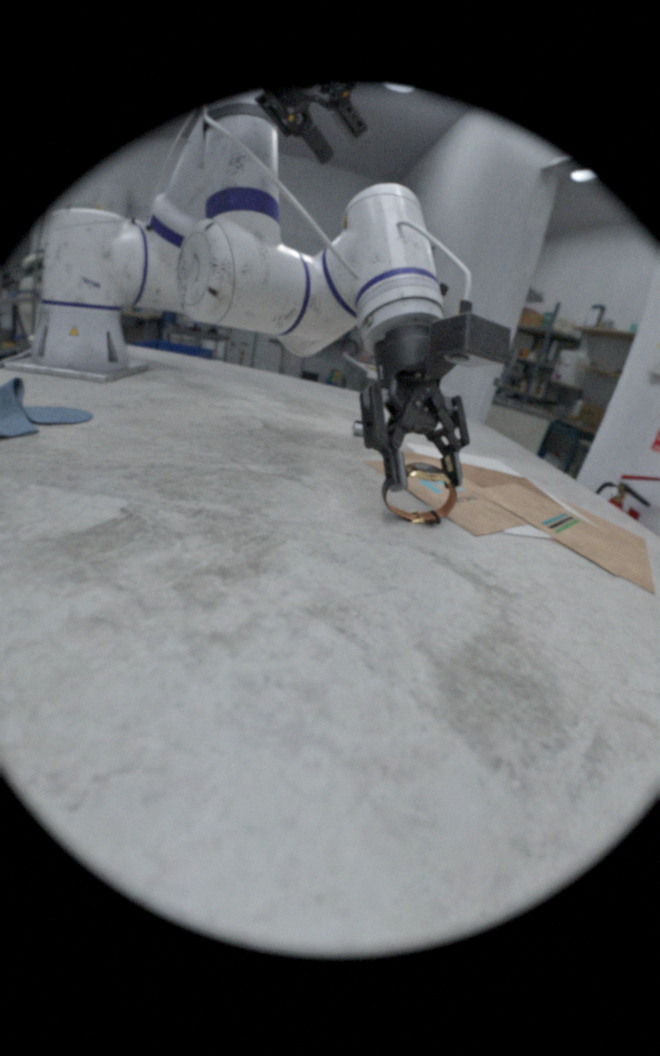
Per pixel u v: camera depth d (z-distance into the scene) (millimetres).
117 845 110
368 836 135
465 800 155
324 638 227
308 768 155
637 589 395
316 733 171
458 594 305
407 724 186
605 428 1129
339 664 212
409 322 375
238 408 684
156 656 187
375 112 2734
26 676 154
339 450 594
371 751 169
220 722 164
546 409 3886
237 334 5013
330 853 127
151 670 179
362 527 372
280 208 4366
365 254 377
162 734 152
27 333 3988
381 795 151
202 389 761
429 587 304
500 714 204
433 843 137
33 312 2726
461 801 155
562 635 285
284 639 219
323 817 138
